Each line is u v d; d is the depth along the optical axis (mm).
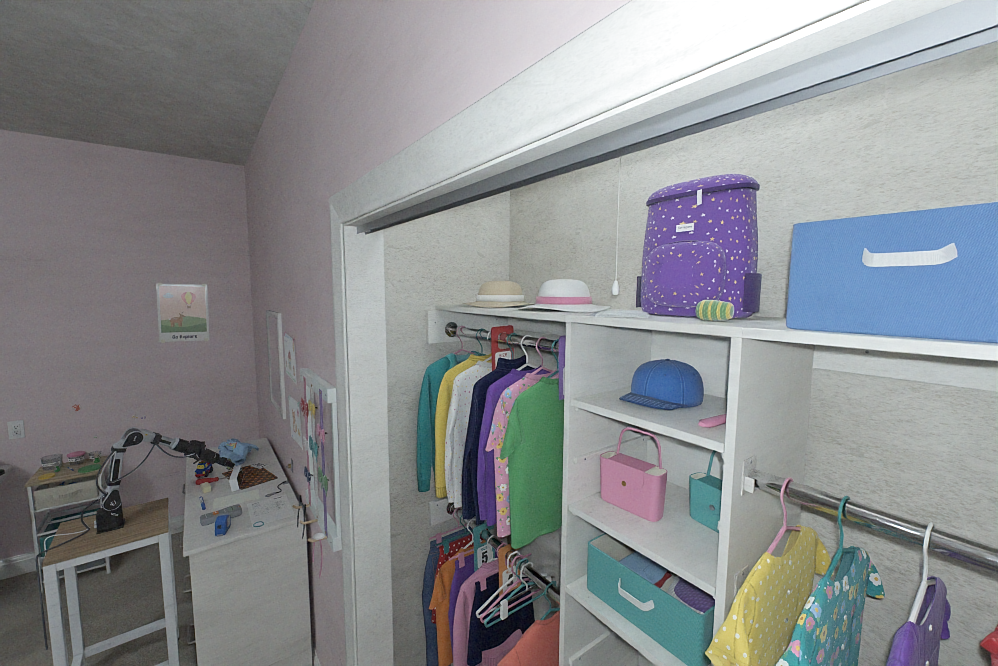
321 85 1365
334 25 1219
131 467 2996
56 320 2713
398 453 1587
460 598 1423
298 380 1964
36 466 2717
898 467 834
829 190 898
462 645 1428
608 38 432
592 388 1111
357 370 1313
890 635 859
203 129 2495
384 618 1441
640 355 1222
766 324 781
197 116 2306
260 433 3380
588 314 1071
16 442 2655
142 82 1926
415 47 815
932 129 770
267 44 1622
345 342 1290
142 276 2942
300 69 1585
